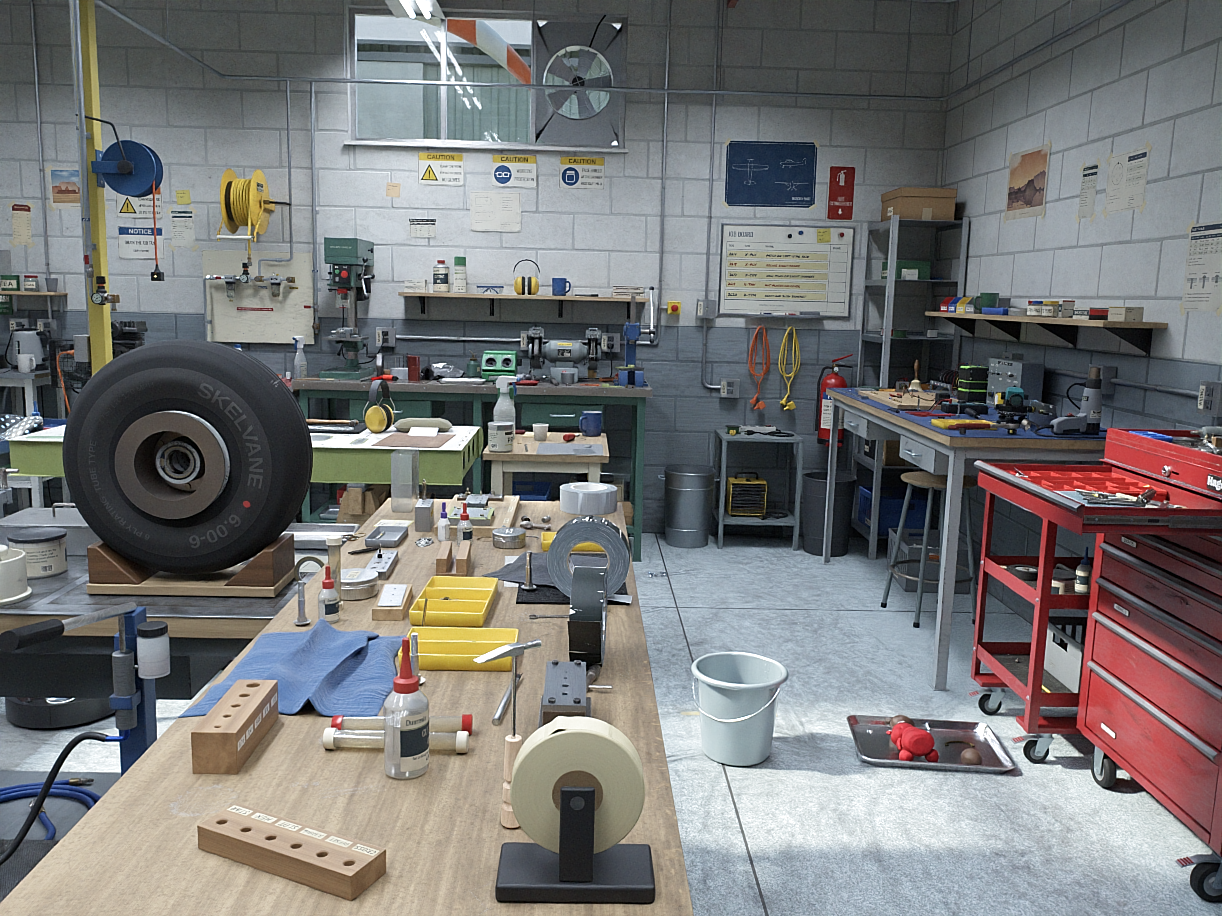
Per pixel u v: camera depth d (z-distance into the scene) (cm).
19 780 238.9
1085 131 399.7
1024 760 307.9
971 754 299.1
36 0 535.4
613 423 577.7
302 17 539.8
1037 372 416.6
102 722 317.8
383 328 561.0
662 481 583.8
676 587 480.9
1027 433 356.7
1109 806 280.9
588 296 550.8
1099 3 390.9
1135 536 264.7
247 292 558.6
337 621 149.6
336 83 545.4
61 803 228.9
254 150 550.0
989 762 305.7
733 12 544.3
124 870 85.0
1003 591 467.9
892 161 558.3
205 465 179.2
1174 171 338.4
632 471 577.9
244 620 175.6
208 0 537.4
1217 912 232.8
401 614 150.7
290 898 81.7
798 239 562.8
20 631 115.5
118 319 562.4
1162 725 253.3
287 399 185.9
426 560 184.5
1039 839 262.6
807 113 553.5
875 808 276.4
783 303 568.2
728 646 401.6
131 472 179.1
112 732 311.0
